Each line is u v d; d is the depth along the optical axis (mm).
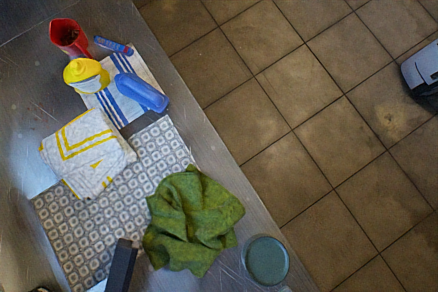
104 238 1132
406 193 1981
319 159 2036
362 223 1943
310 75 2168
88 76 1125
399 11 2270
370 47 2210
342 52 2204
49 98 1258
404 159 2029
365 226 1939
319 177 2010
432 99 2118
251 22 2265
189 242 1112
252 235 1125
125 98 1253
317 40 2227
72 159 1157
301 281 1094
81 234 1136
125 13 1340
